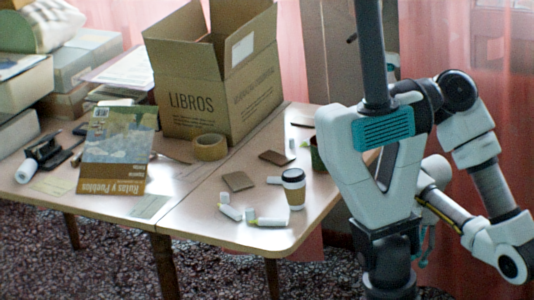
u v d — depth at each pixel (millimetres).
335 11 3204
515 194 3062
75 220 3804
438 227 3238
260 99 2989
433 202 2235
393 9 3094
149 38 2802
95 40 3288
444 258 3282
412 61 2960
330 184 2632
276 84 3071
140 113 2777
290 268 3595
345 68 3292
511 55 3011
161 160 2858
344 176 1969
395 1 3077
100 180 2723
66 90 3141
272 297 3422
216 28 3126
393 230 2048
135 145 2740
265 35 2945
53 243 3926
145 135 2745
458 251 3161
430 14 2890
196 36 3083
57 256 3836
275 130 2957
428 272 3336
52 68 3024
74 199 2701
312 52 3327
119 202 2660
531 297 3220
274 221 2464
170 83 2877
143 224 2557
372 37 1869
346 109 1951
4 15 3091
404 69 2966
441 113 2042
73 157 2877
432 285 3359
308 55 3341
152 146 2946
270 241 2410
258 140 2909
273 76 3045
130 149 2739
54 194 2737
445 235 3235
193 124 2911
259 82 2969
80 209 2656
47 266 3779
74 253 3843
